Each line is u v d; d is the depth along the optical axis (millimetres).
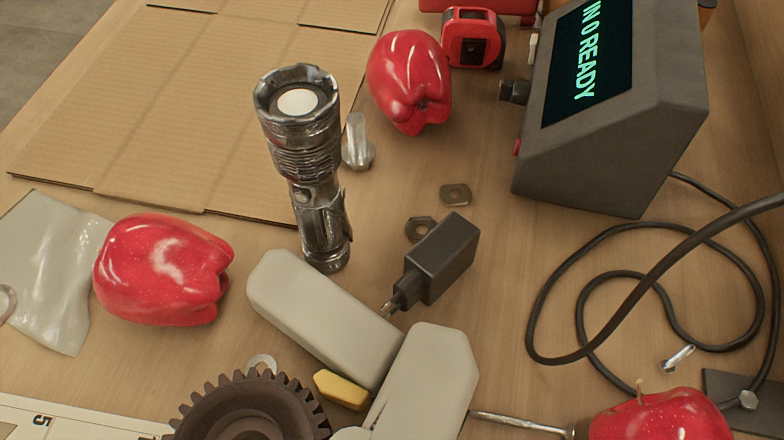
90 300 400
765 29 540
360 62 547
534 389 364
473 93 532
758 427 344
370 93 486
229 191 451
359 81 531
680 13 395
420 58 453
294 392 322
